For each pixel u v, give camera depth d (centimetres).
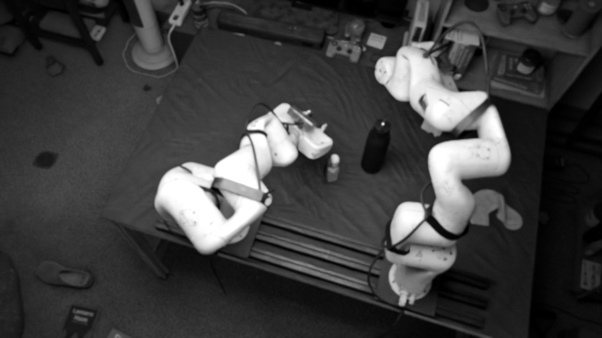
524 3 204.8
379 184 168.9
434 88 113.5
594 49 193.7
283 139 128.5
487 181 169.4
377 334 220.5
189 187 102.1
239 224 103.3
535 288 230.0
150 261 206.5
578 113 268.9
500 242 159.3
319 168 171.8
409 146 175.8
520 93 231.7
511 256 157.1
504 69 228.9
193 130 179.0
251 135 120.0
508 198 166.4
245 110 183.0
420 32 214.2
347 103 184.4
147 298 228.0
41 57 293.9
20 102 278.9
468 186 168.5
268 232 157.9
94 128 270.9
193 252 238.2
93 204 249.9
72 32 275.9
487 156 103.5
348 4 223.9
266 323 222.8
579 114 269.4
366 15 226.4
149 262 211.8
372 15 225.3
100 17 285.1
